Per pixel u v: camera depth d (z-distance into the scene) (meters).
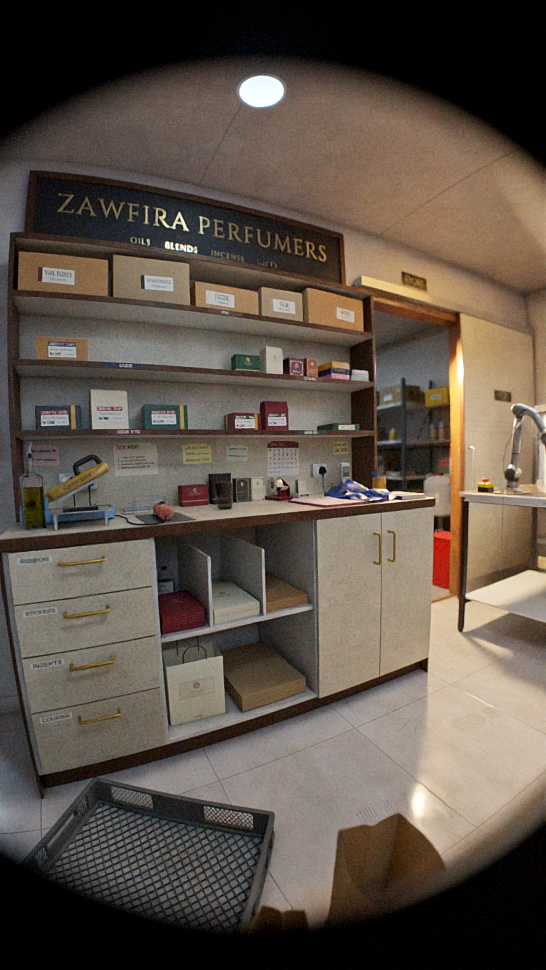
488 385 2.799
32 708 1.098
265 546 1.937
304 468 2.170
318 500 1.735
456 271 2.677
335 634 1.581
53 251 1.458
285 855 0.947
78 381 1.643
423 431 4.321
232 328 1.880
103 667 1.188
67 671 1.141
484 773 1.173
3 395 1.534
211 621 1.382
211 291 1.678
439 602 2.814
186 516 1.407
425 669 1.879
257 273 1.787
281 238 2.023
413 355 4.359
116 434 1.535
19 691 1.091
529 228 2.088
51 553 1.107
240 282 1.877
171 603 1.445
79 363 1.457
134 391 1.749
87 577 1.154
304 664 1.653
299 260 2.079
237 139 1.515
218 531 1.948
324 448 2.221
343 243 2.187
